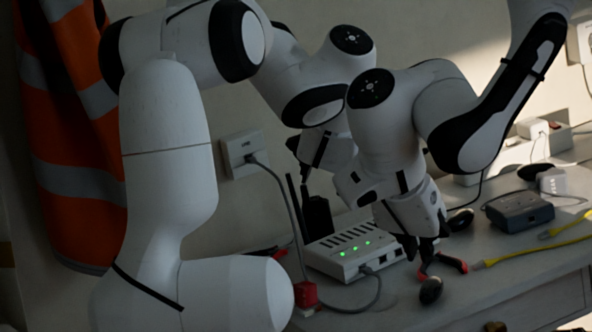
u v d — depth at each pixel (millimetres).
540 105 2862
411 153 2009
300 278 2454
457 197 2656
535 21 1871
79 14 2251
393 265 2430
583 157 2719
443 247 2459
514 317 2335
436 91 1955
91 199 2389
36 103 2306
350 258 2397
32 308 2499
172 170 1733
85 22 2257
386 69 1962
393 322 2231
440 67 1986
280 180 2470
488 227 2500
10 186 2431
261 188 2637
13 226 2450
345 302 2332
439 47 2730
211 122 2564
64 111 2355
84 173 2379
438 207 2106
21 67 2289
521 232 2453
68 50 2233
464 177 2689
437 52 2730
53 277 2503
